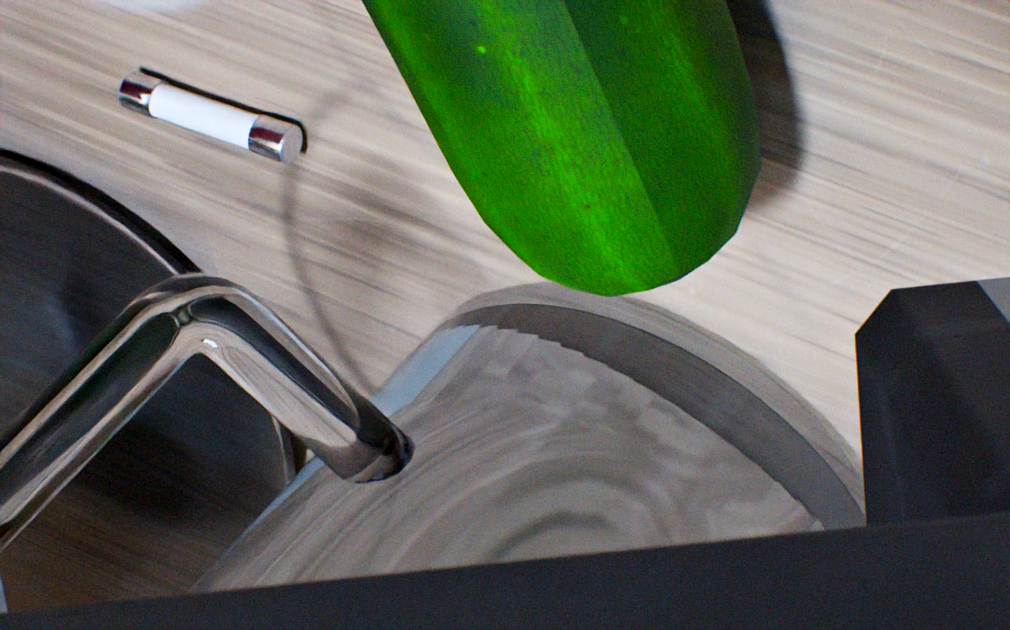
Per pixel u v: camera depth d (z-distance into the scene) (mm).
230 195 445
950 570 64
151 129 445
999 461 102
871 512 130
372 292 441
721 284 392
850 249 372
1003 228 353
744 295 390
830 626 62
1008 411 108
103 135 454
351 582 67
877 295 375
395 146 412
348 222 432
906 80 346
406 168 414
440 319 435
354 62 405
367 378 458
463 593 66
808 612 63
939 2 334
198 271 465
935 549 65
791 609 63
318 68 410
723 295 393
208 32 419
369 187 423
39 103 458
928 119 348
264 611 67
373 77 404
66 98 453
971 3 331
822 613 63
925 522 67
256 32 413
